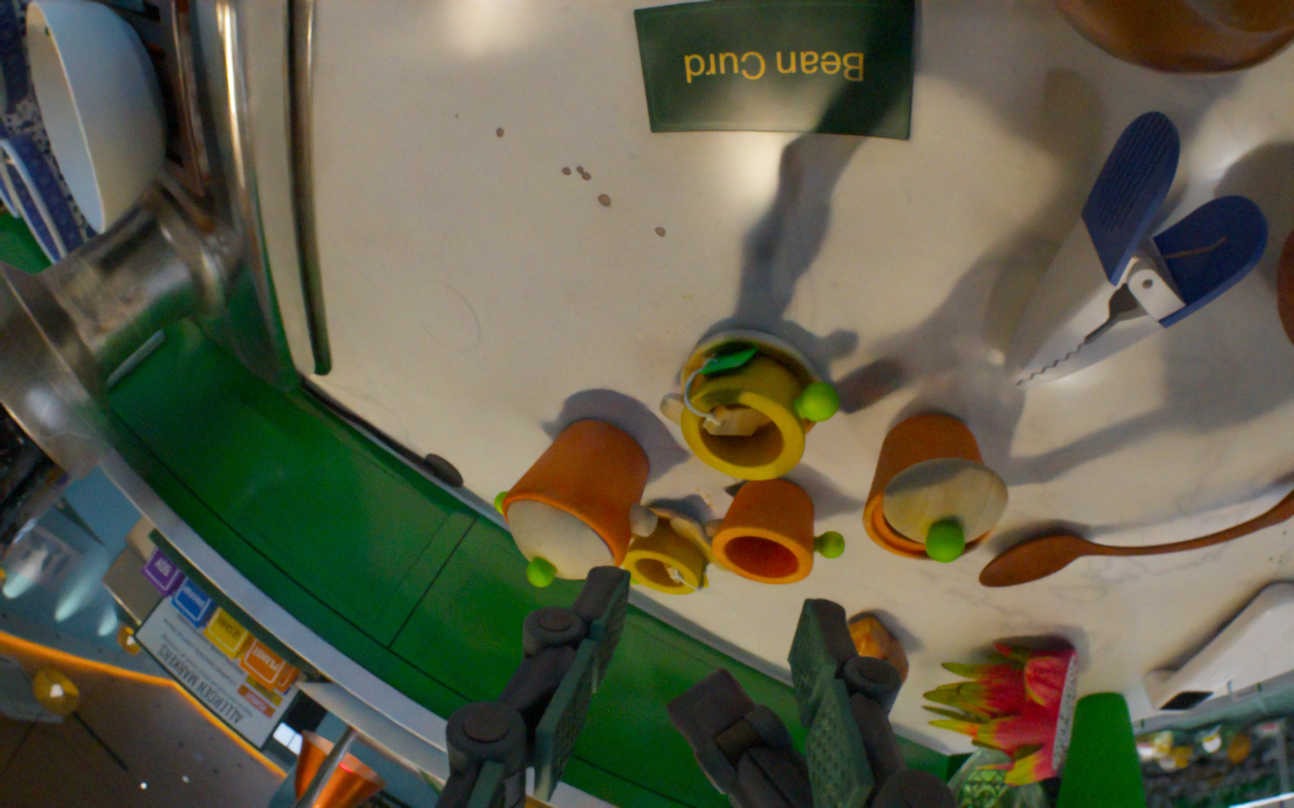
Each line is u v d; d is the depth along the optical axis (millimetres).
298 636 333
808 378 201
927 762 453
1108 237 100
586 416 299
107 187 171
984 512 150
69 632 4214
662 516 318
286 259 281
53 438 188
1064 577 220
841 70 126
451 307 282
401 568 405
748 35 130
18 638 2957
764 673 462
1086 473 176
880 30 112
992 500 148
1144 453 154
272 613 334
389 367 358
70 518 4004
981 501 149
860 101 130
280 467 408
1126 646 229
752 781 110
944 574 262
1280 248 78
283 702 424
